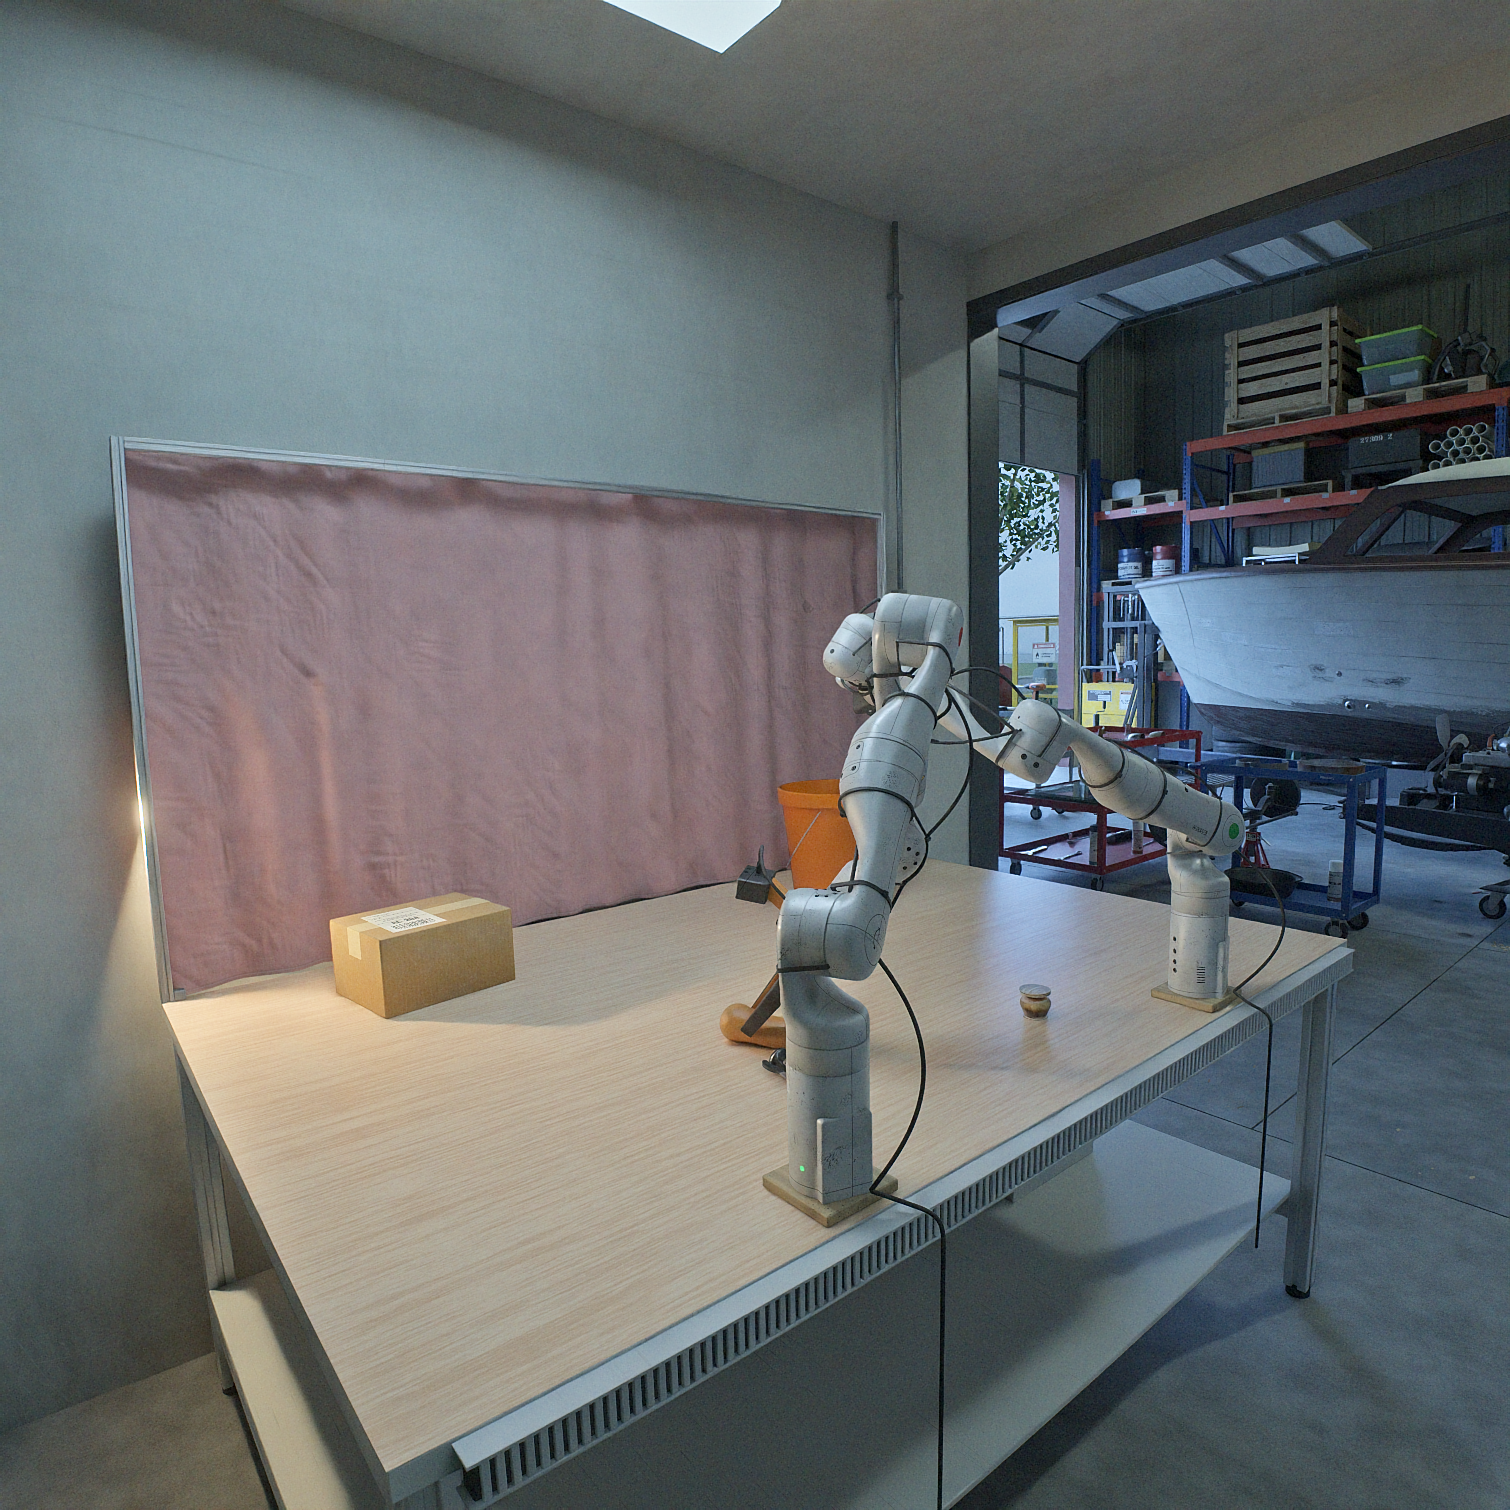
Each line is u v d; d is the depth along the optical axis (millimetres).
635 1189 1059
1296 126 2253
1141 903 2189
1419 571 5624
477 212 2035
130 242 1634
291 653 1801
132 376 1657
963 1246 1811
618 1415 774
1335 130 2186
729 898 2335
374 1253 943
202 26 1669
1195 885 1534
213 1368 1806
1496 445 7689
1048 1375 1467
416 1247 953
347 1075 1364
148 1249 1768
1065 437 10248
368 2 1758
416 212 1952
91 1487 1512
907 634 1169
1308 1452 1549
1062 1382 1451
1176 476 11158
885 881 1010
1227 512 9500
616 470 2306
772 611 2554
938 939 1962
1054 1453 1583
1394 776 6705
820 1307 916
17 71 1500
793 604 2584
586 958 1891
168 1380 1769
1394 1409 1627
